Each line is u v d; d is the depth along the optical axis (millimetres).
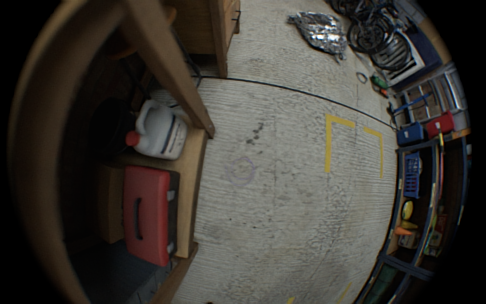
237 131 878
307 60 983
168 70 245
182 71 305
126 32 125
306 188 833
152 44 167
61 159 292
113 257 419
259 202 818
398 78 794
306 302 675
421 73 478
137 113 672
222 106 900
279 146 869
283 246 775
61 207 261
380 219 789
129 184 458
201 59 960
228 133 875
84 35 51
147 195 454
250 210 810
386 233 762
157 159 637
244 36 1009
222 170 842
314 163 857
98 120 456
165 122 445
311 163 856
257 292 710
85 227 396
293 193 828
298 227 795
